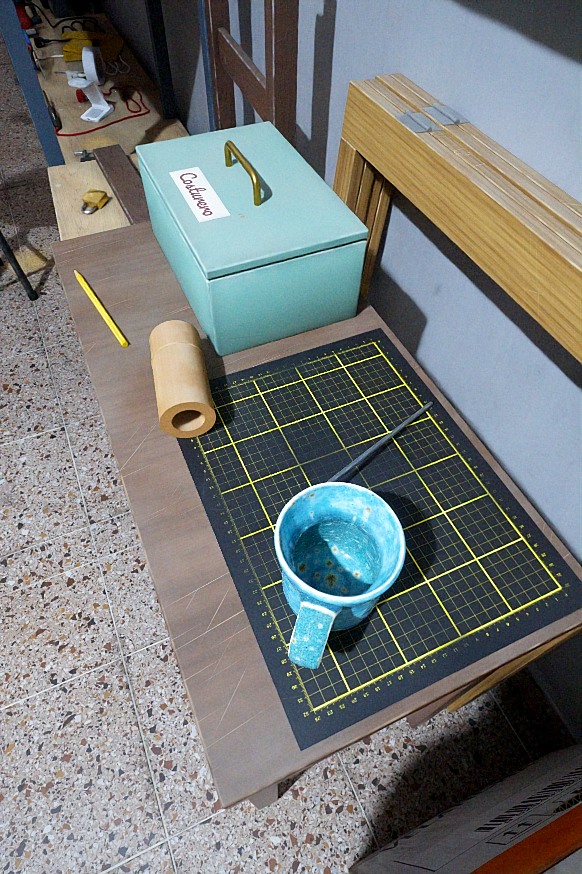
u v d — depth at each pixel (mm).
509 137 609
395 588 447
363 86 709
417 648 418
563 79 526
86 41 2202
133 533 1155
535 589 448
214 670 409
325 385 580
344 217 567
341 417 554
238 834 849
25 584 1086
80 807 867
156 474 513
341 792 884
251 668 411
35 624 1039
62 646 1015
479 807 676
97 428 1321
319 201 585
